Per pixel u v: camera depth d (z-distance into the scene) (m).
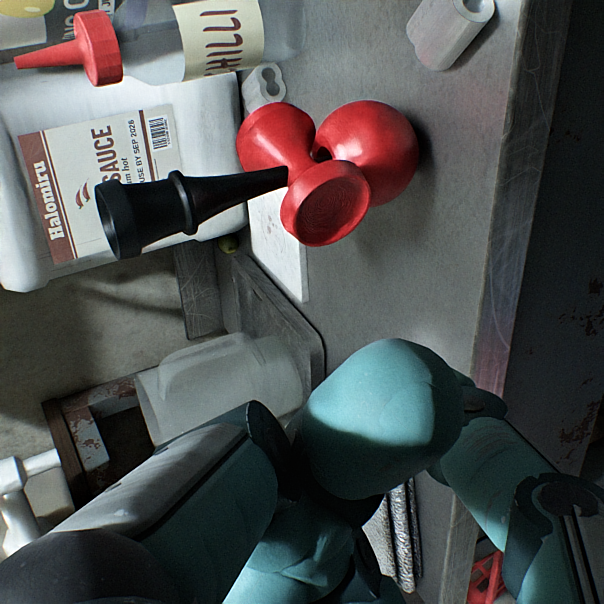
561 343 0.504
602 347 0.533
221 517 0.085
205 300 0.891
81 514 0.076
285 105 0.394
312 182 0.353
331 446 0.113
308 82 0.506
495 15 0.324
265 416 0.120
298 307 0.663
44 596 0.061
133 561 0.066
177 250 0.834
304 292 0.625
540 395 0.528
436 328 0.453
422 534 0.571
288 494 0.112
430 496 0.537
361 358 0.111
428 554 0.573
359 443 0.109
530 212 0.380
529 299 0.458
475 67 0.346
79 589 0.061
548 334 0.490
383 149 0.377
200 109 0.607
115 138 0.589
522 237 0.387
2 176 0.559
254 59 0.481
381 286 0.503
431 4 0.328
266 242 0.663
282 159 0.387
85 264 0.640
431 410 0.105
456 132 0.374
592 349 0.528
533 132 0.349
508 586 0.130
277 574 0.122
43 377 0.857
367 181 0.383
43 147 0.566
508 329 0.426
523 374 0.502
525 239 0.390
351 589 0.130
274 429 0.121
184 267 0.850
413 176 0.423
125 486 0.083
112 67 0.443
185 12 0.445
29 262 0.607
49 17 0.492
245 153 0.397
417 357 0.110
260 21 0.464
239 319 0.788
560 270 0.457
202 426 0.117
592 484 0.130
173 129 0.609
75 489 0.756
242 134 0.394
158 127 0.601
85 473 0.777
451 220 0.403
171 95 0.594
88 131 0.576
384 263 0.488
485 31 0.332
